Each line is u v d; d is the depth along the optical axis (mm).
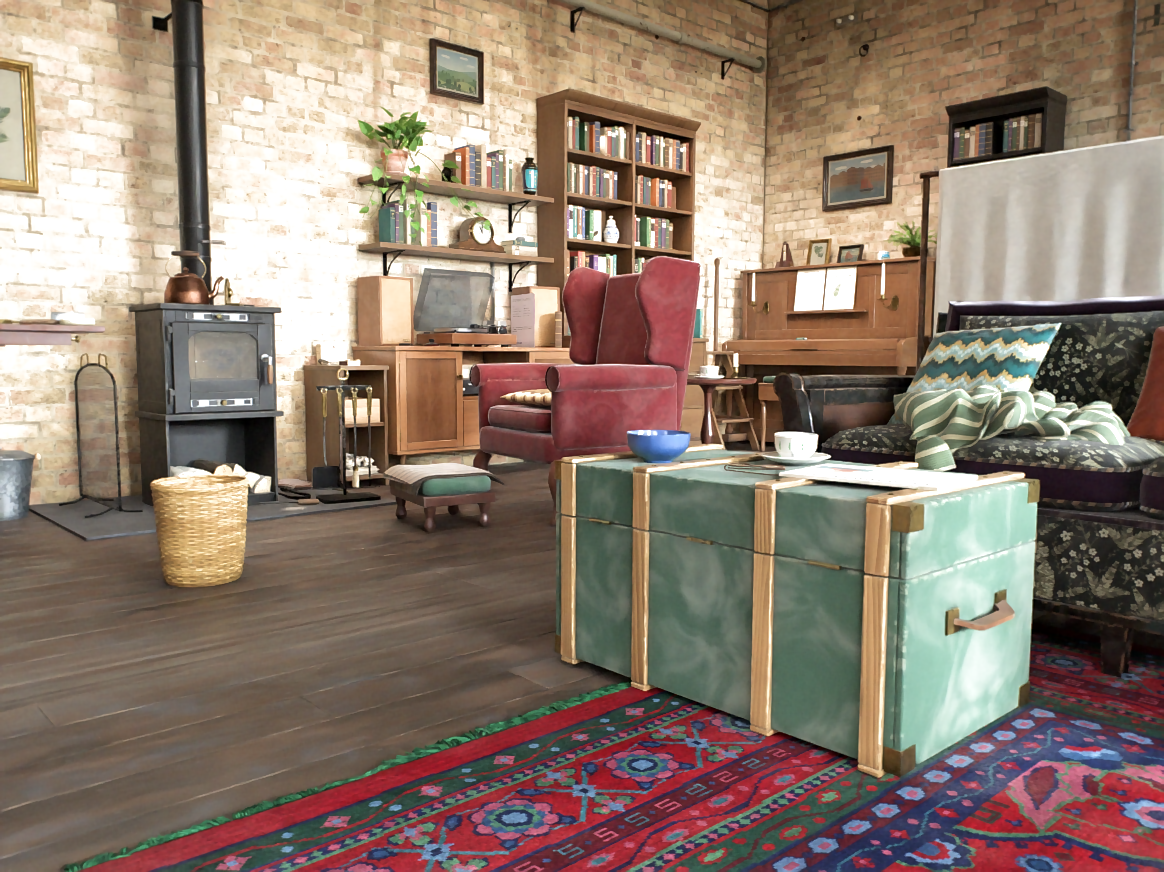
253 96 4670
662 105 6620
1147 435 2262
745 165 7278
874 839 1305
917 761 1511
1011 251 4227
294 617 2426
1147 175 3812
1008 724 1718
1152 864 1245
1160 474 1911
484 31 5561
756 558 1645
